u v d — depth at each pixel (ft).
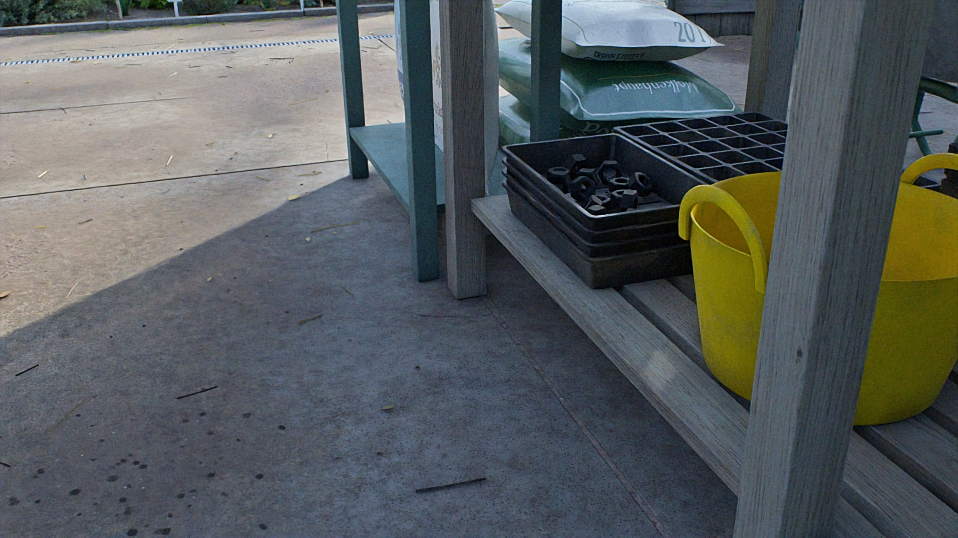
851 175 2.037
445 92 5.010
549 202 4.266
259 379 4.630
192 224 6.680
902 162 2.071
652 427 4.181
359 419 4.280
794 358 2.268
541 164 4.936
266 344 4.971
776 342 2.333
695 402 3.194
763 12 5.457
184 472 3.914
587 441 4.088
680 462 3.934
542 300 5.421
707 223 3.544
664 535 3.522
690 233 3.287
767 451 2.447
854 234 2.111
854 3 1.887
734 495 3.723
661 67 6.124
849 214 2.081
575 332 5.043
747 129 5.257
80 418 4.321
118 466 3.961
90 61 12.535
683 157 4.681
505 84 6.862
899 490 2.731
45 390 4.560
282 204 7.050
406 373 4.662
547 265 4.309
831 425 2.351
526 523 3.584
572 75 5.983
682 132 5.123
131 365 4.778
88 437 4.169
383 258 6.042
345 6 7.012
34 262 6.059
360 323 5.183
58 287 5.694
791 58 5.530
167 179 7.685
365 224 6.625
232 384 4.589
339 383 4.582
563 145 4.950
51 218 6.843
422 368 4.707
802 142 2.115
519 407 4.353
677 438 4.098
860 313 2.221
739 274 2.953
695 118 5.384
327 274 5.818
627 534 3.516
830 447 2.384
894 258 3.575
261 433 4.186
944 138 8.434
